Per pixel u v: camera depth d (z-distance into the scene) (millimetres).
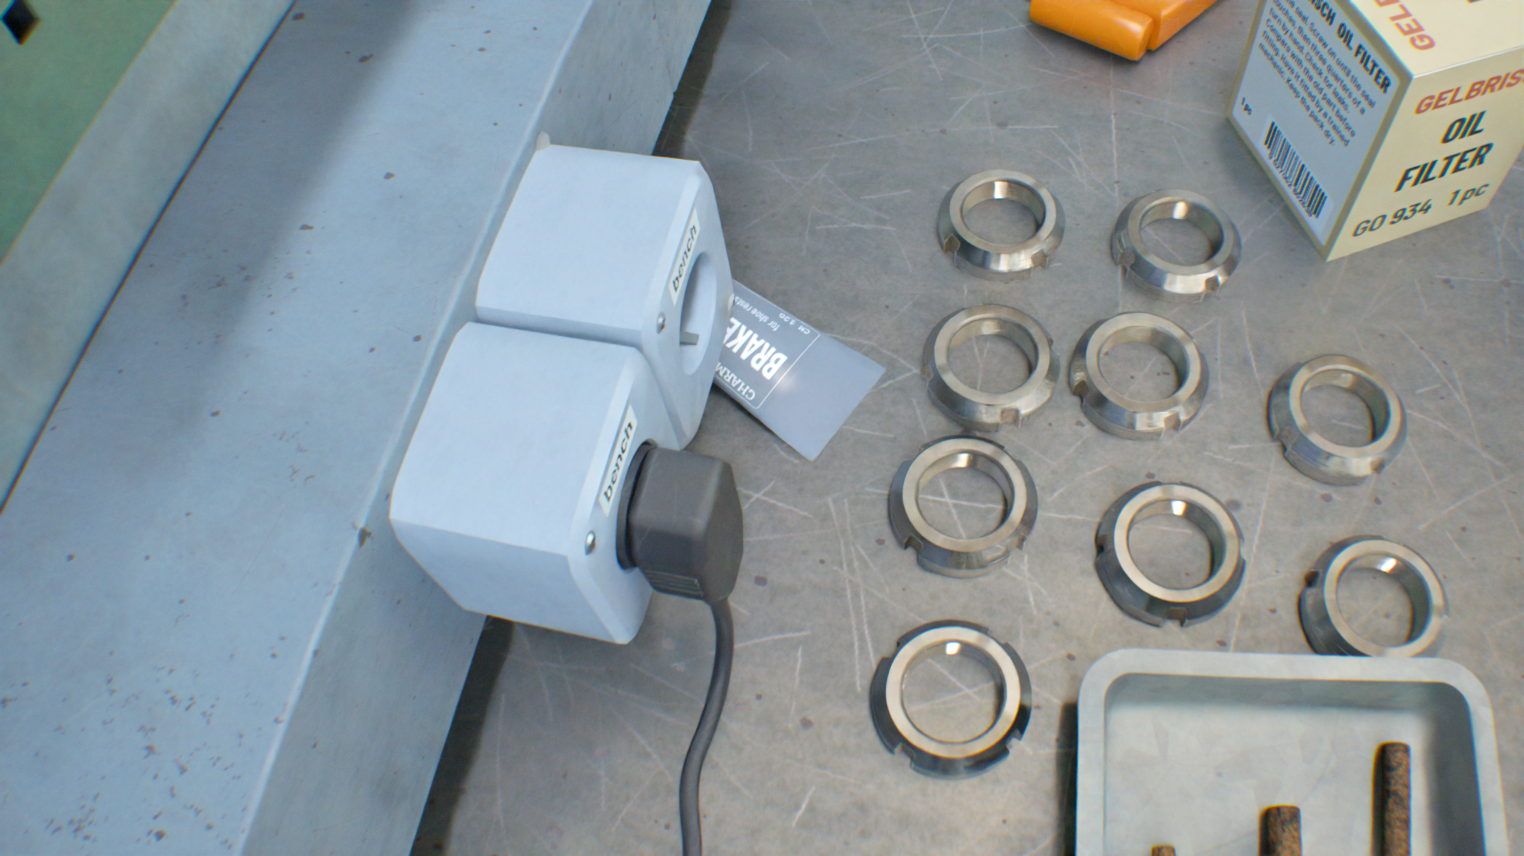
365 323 327
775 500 488
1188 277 520
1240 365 512
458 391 322
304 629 277
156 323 331
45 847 247
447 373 326
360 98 377
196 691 269
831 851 410
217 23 370
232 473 302
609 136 434
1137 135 586
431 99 374
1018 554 470
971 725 433
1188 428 496
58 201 311
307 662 273
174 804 253
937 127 595
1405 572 445
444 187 353
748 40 636
